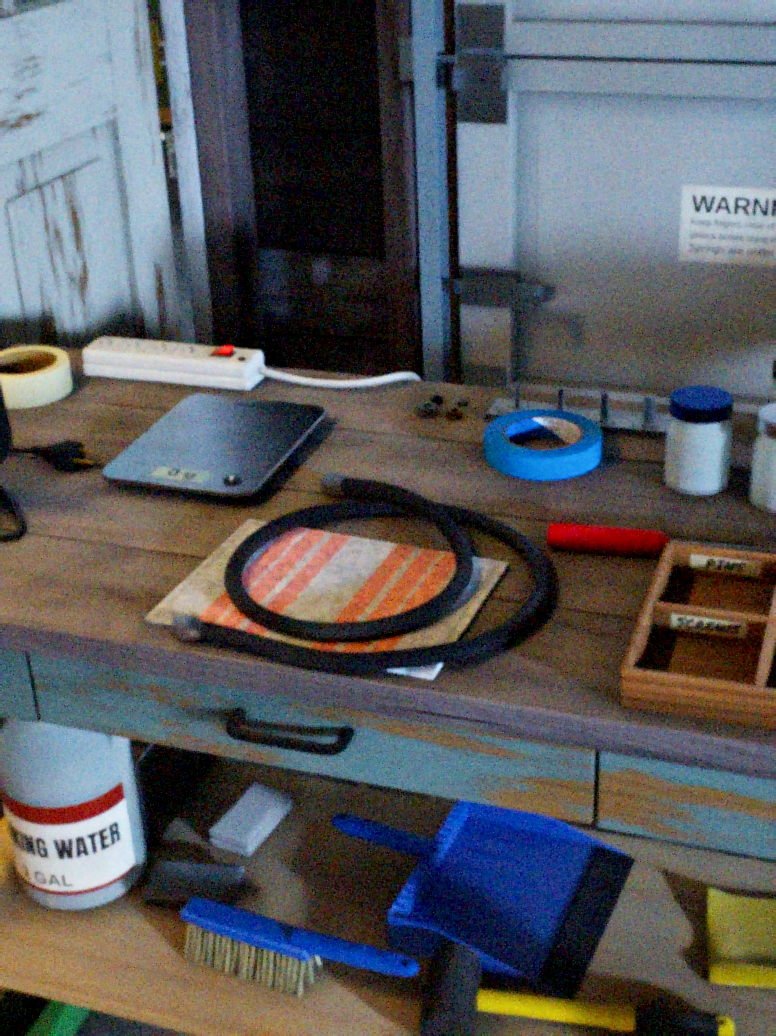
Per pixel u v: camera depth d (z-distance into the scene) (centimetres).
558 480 145.5
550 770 119.0
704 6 194.8
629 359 220.9
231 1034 153.8
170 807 183.7
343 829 174.7
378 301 242.9
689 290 213.0
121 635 122.9
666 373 220.0
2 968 163.3
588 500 141.4
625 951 162.0
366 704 116.5
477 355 225.0
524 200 215.1
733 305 211.8
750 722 107.9
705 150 203.2
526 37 200.7
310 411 158.5
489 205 213.5
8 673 134.5
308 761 127.1
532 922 166.0
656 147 205.2
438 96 208.4
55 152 206.6
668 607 117.5
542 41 200.3
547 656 117.6
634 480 144.8
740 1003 154.6
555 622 122.1
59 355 171.4
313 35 226.1
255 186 241.1
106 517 142.2
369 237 238.4
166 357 170.6
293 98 231.9
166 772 181.3
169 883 171.1
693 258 210.6
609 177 209.3
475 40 202.9
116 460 149.4
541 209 214.8
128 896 172.9
